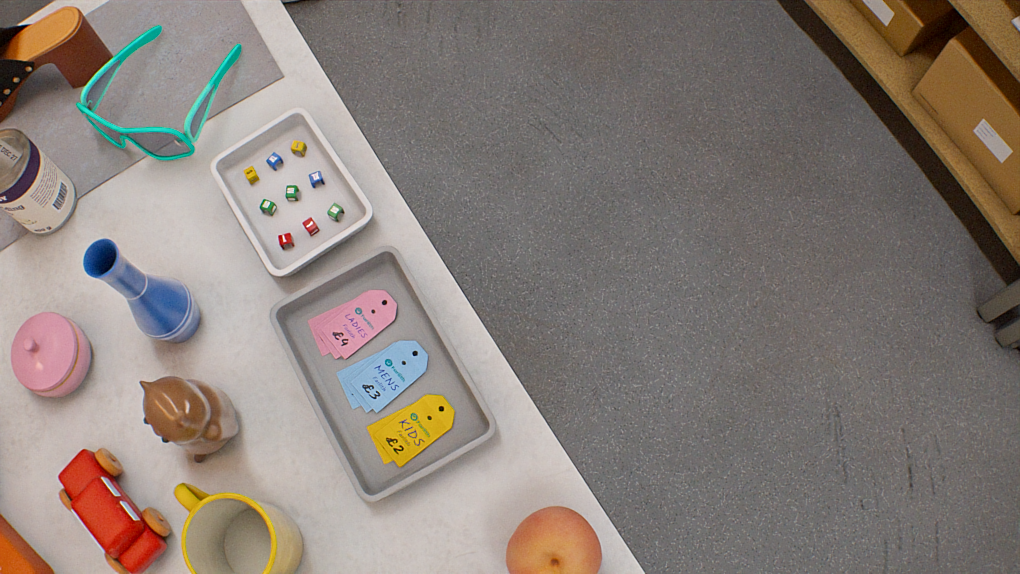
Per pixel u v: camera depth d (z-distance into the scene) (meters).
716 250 1.634
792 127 1.734
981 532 1.428
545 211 1.662
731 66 1.787
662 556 1.431
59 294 0.758
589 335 1.574
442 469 0.704
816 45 1.812
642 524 1.451
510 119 1.735
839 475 1.477
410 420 0.713
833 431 1.506
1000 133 1.375
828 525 1.444
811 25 1.832
